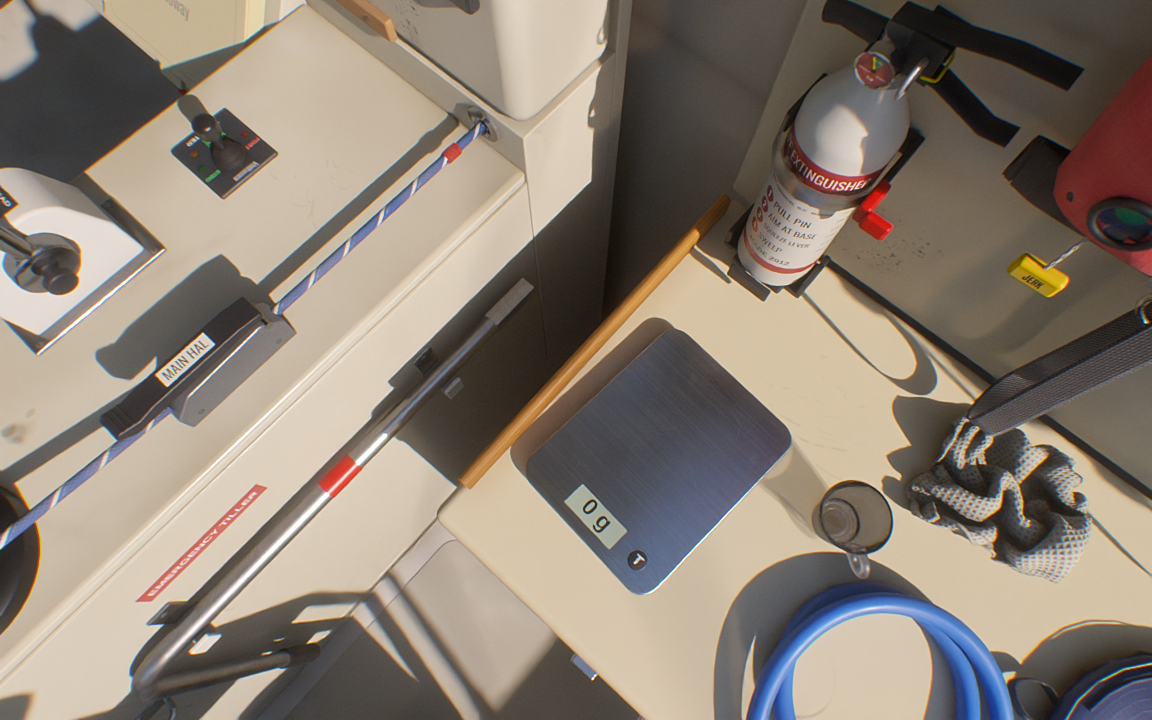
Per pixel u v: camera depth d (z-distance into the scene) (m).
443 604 1.445
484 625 1.432
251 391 0.646
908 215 0.627
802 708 0.614
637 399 0.689
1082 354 0.553
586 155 0.824
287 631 1.142
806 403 0.707
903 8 0.427
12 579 0.570
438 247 0.697
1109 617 0.641
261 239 0.699
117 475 0.619
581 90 0.705
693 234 0.740
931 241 0.631
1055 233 0.534
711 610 0.641
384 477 1.016
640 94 0.912
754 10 0.680
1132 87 0.348
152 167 0.726
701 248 0.765
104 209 0.703
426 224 0.706
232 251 0.694
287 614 1.081
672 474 0.664
